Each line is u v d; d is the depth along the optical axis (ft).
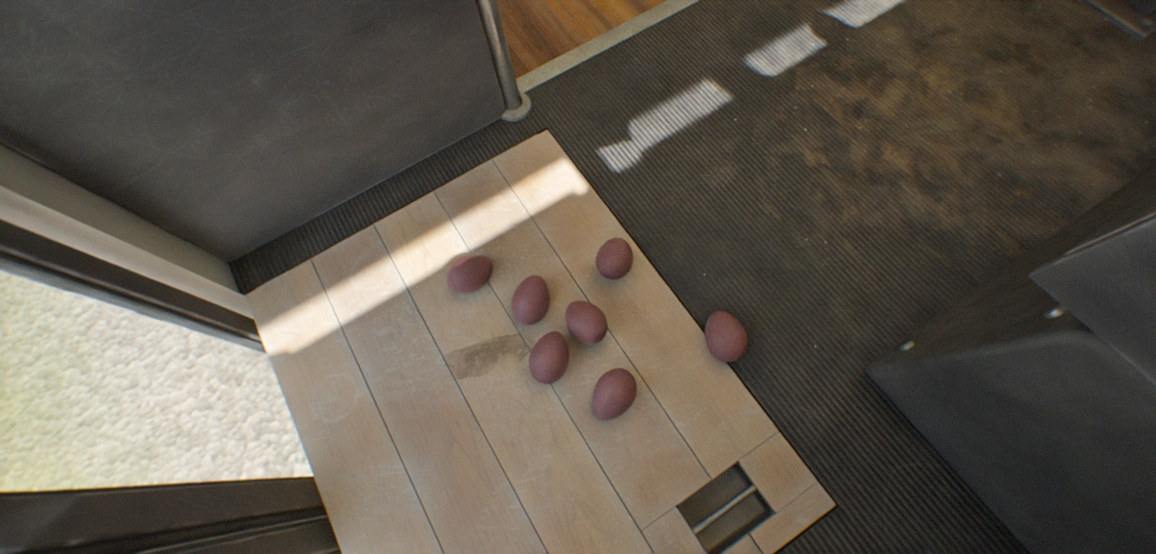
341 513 2.172
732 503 2.110
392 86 2.360
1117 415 1.343
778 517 2.077
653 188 2.723
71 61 1.626
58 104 1.700
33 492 1.264
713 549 2.136
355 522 2.155
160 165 2.051
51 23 1.526
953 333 1.938
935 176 2.659
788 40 3.082
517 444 2.245
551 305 2.494
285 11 1.845
